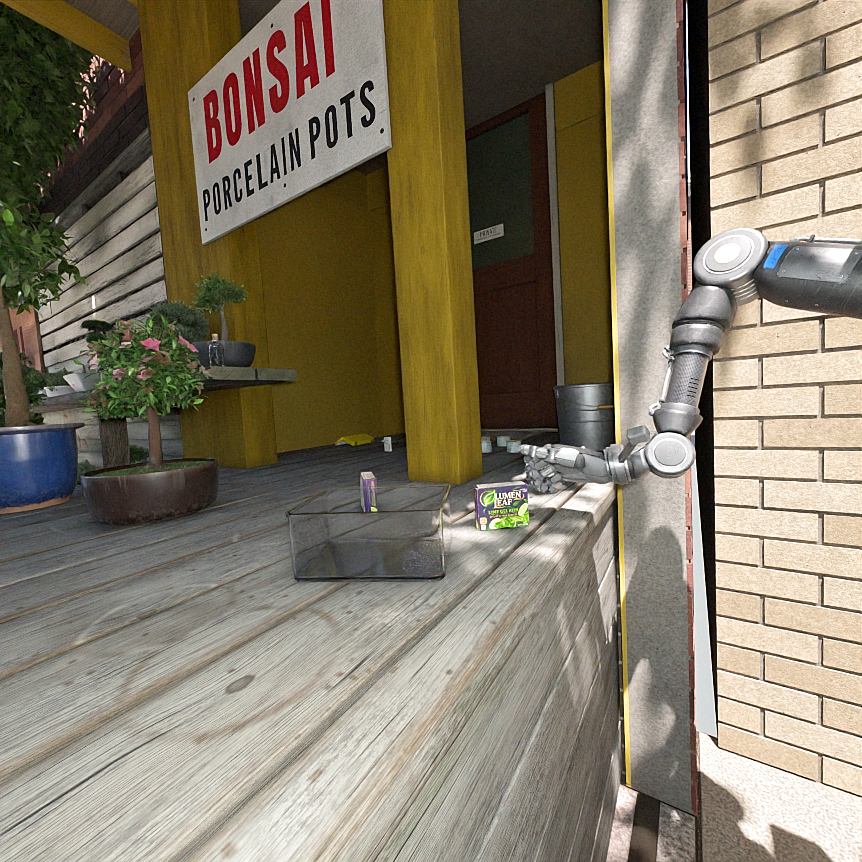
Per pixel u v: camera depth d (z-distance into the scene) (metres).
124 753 0.259
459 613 0.404
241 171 1.397
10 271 1.103
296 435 2.388
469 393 1.083
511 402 2.503
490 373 2.579
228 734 0.269
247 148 1.367
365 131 1.083
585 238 2.156
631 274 0.891
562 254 2.228
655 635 0.928
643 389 0.898
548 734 0.516
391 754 0.246
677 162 0.827
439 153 0.981
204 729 0.275
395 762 0.241
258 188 1.354
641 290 0.883
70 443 1.107
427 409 1.067
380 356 3.017
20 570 0.601
